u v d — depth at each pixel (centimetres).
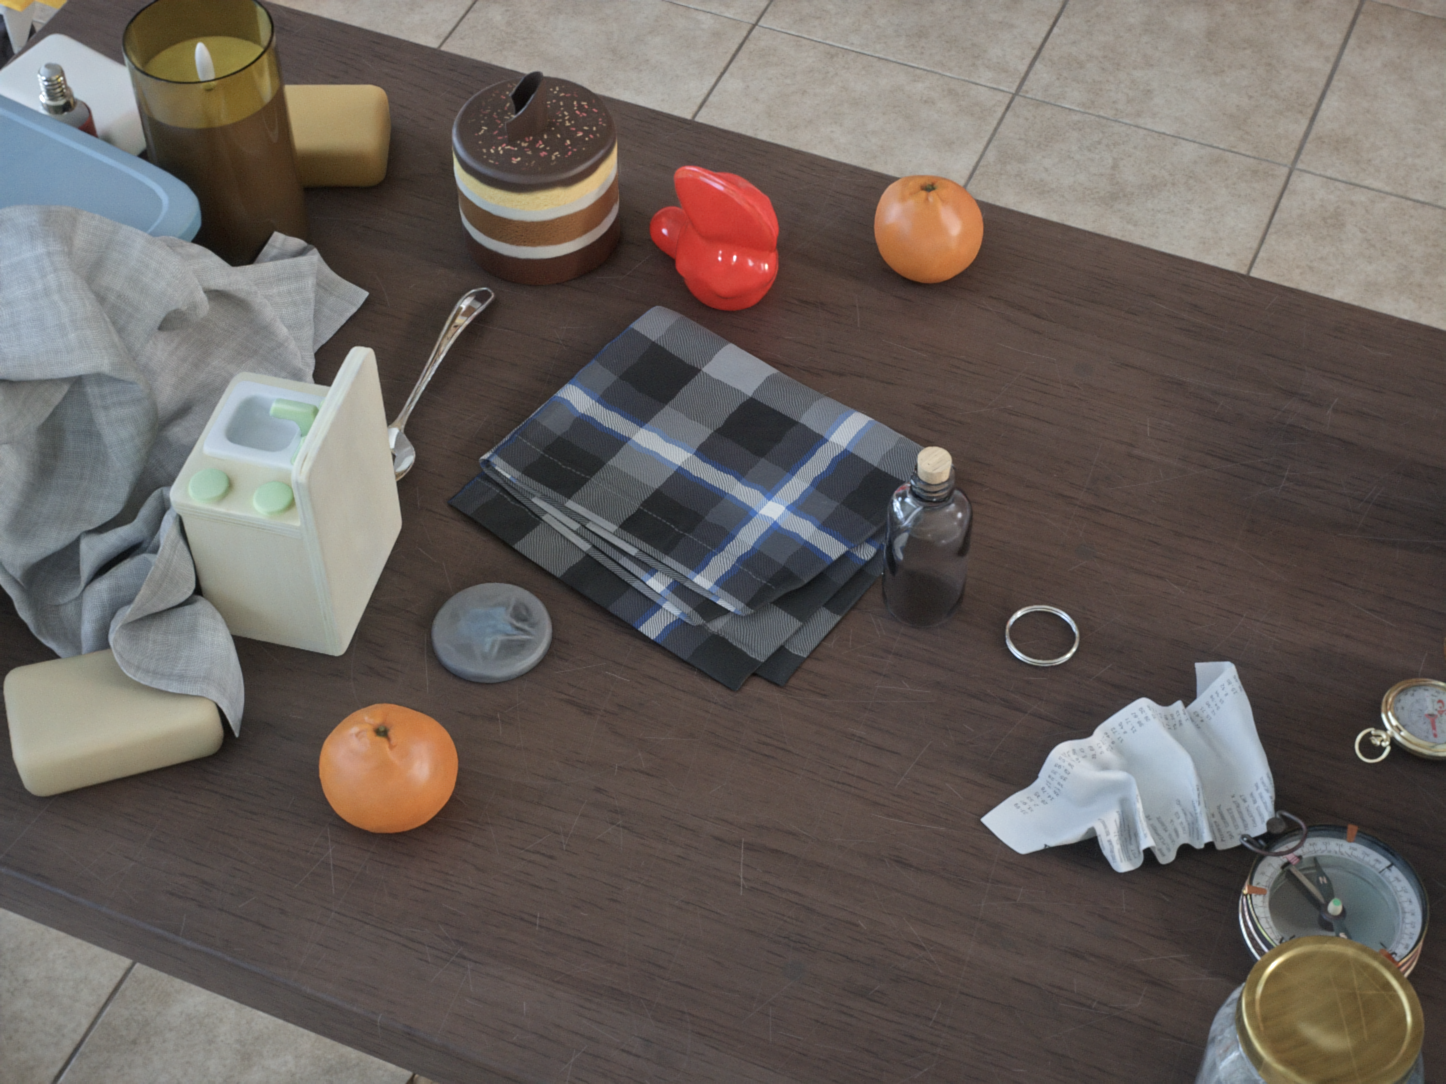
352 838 110.9
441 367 129.4
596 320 131.6
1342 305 131.9
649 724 114.8
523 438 124.6
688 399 126.7
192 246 121.0
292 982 106.3
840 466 123.7
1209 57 266.2
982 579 120.1
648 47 267.8
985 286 133.0
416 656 117.4
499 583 119.4
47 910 121.6
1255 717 114.8
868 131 258.9
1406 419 126.7
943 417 127.0
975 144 257.5
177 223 121.4
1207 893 108.8
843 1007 105.3
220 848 110.6
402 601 119.5
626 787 112.5
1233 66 265.2
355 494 114.2
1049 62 265.8
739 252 128.3
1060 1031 104.5
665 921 108.0
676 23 270.4
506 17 271.2
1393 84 263.1
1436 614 118.6
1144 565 120.6
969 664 116.9
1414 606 118.9
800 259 134.5
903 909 108.3
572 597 119.6
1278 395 127.8
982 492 123.7
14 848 110.6
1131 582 120.0
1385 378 128.5
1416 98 261.7
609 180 131.0
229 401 114.6
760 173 138.9
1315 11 271.1
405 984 106.1
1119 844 108.8
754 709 115.3
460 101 143.0
